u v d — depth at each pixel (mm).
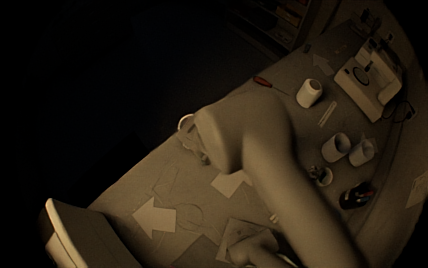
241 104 173
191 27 2144
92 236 354
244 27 2202
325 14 1315
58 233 243
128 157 1523
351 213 596
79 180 1400
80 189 1373
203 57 1958
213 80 1853
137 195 580
